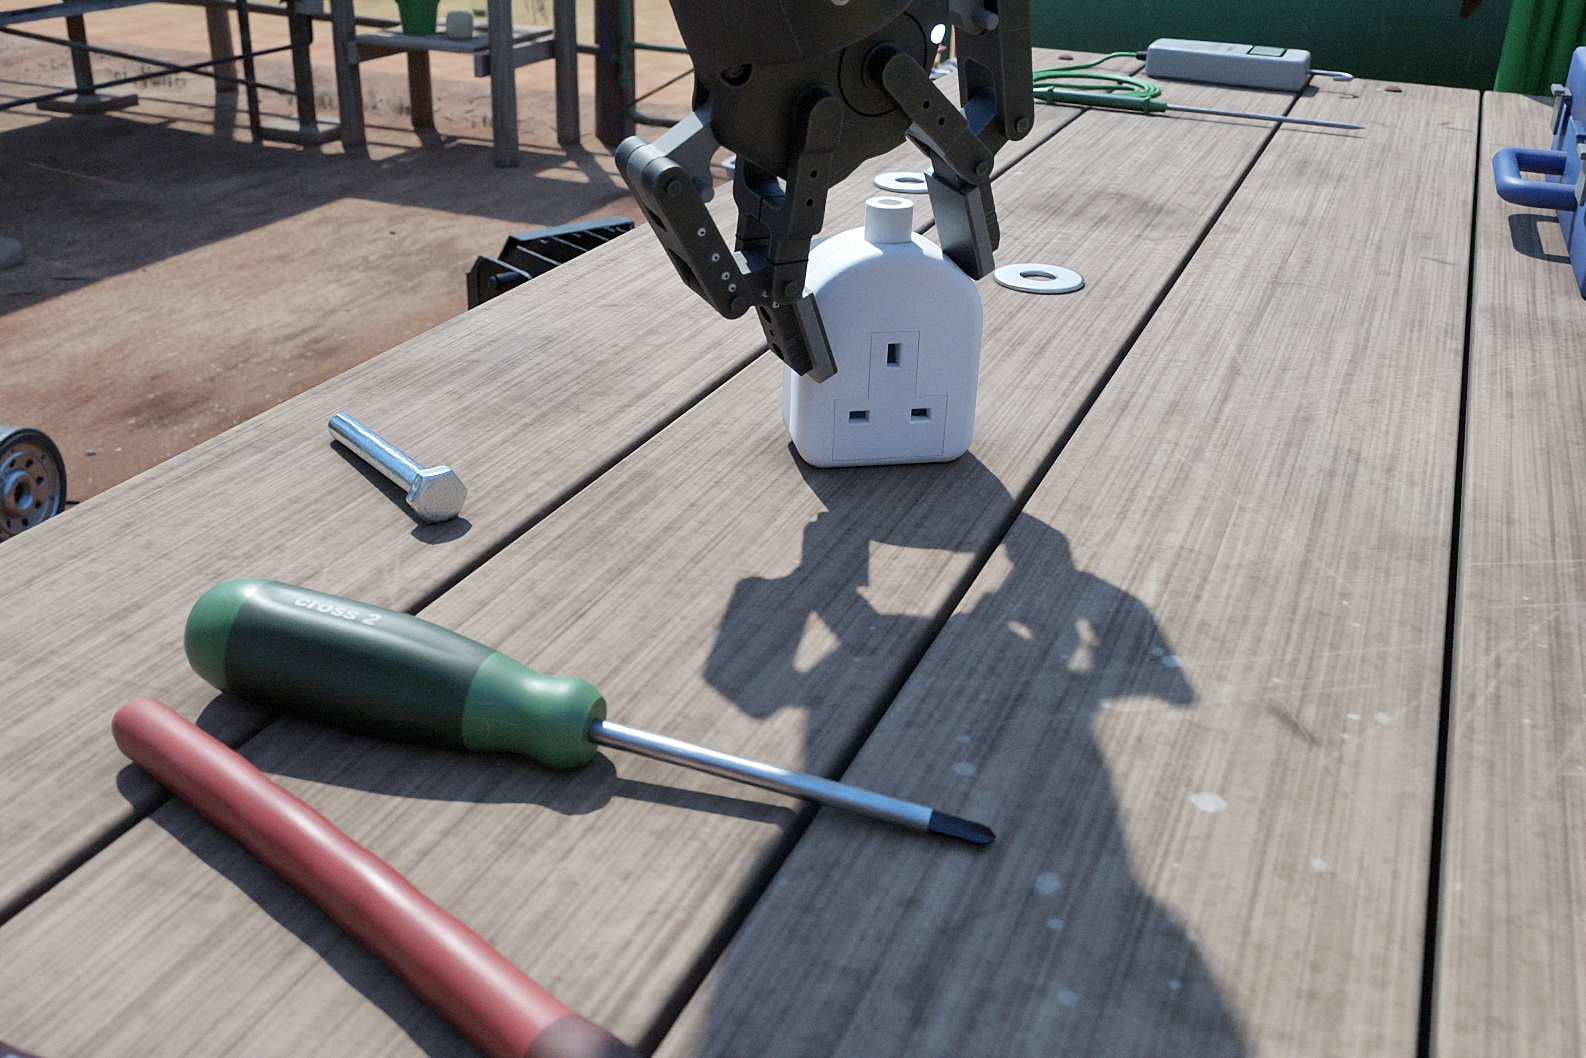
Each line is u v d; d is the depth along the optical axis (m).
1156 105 1.168
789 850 0.369
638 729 0.378
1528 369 0.677
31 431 2.162
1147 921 0.339
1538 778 0.393
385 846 0.353
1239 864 0.358
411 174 4.296
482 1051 0.291
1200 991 0.319
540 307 0.707
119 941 0.322
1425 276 0.803
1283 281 0.785
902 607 0.463
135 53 5.884
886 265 0.521
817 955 0.325
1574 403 0.640
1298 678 0.434
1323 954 0.331
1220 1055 0.303
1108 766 0.392
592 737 0.378
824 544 0.499
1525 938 0.338
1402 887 0.352
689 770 0.384
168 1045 0.296
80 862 0.349
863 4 0.415
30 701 0.401
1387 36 1.831
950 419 0.551
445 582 0.471
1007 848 0.360
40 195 3.974
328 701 0.381
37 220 3.761
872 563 0.488
